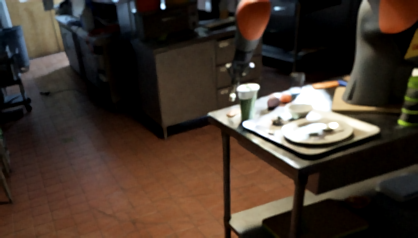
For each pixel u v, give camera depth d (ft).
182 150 12.694
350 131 5.158
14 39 25.951
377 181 7.931
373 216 7.085
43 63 28.801
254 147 5.626
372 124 5.368
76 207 10.965
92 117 16.959
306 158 4.950
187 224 9.362
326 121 5.559
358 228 6.773
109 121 16.162
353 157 4.914
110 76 15.816
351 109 5.750
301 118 5.893
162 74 12.214
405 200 7.236
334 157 4.851
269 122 6.008
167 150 12.897
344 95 5.984
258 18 5.178
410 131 5.026
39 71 26.756
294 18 18.043
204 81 12.677
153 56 11.990
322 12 16.852
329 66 16.747
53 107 19.258
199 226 9.216
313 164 4.817
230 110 6.719
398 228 6.716
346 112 5.802
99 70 17.085
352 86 5.821
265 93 15.523
